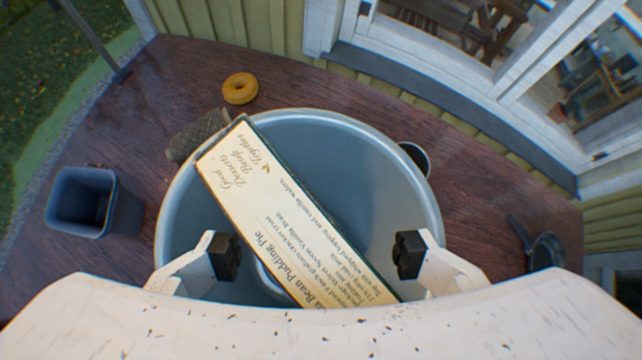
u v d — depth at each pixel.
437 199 0.514
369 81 0.706
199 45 0.622
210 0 0.588
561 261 0.457
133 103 0.533
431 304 0.053
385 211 0.296
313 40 0.626
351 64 0.650
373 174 0.276
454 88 0.661
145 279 0.393
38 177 1.170
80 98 1.461
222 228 0.312
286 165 0.094
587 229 0.752
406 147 0.437
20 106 1.346
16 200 1.072
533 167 0.668
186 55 0.605
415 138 0.563
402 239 0.097
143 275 0.395
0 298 0.290
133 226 0.395
